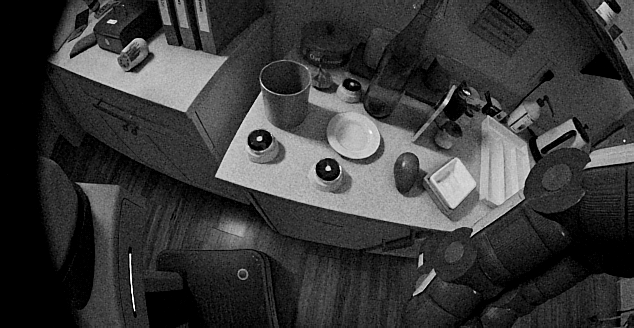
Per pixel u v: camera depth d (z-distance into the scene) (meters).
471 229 0.068
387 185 0.444
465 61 0.717
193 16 0.335
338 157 0.430
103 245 0.094
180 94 0.341
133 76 0.291
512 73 0.725
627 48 0.382
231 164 0.334
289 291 0.929
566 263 0.054
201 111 0.405
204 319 0.525
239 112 0.623
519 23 0.553
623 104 0.695
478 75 0.745
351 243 0.923
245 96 0.633
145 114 0.375
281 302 0.884
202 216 0.907
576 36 0.528
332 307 0.969
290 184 0.365
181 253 0.608
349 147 0.447
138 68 0.304
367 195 0.415
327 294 0.995
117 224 0.122
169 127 0.423
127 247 0.131
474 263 0.058
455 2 0.543
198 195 0.944
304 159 0.399
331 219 0.544
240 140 0.362
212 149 0.509
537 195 0.052
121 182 0.699
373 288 1.101
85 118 0.398
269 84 0.383
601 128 0.871
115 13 0.223
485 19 0.569
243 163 0.345
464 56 0.700
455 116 0.543
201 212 0.914
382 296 1.095
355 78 0.566
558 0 0.451
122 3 0.245
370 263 1.169
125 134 0.495
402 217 0.421
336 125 0.450
